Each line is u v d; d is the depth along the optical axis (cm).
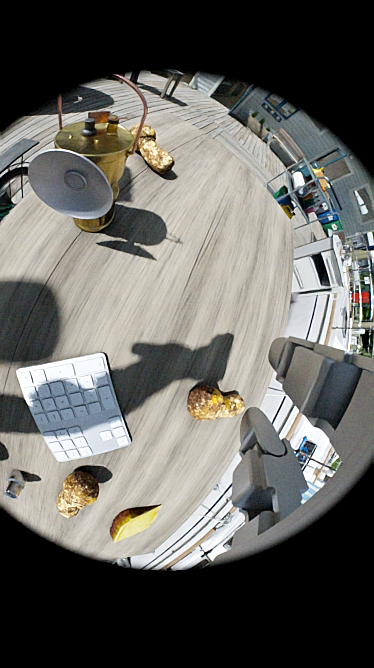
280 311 34.1
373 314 2763.2
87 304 17.5
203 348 24.0
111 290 18.7
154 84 110.7
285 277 36.1
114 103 87.2
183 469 22.5
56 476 13.7
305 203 133.7
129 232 19.6
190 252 23.4
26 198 13.2
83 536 12.3
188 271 23.1
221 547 69.1
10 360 13.3
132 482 18.5
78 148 6.2
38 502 11.0
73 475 13.4
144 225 20.4
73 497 10.5
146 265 20.5
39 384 14.3
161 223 21.5
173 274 22.1
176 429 22.0
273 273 33.3
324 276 126.1
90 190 9.6
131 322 19.7
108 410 17.5
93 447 16.2
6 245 12.8
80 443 15.3
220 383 25.5
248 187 32.3
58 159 5.8
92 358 17.3
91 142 6.5
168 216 22.0
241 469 5.0
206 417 18.5
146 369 20.3
